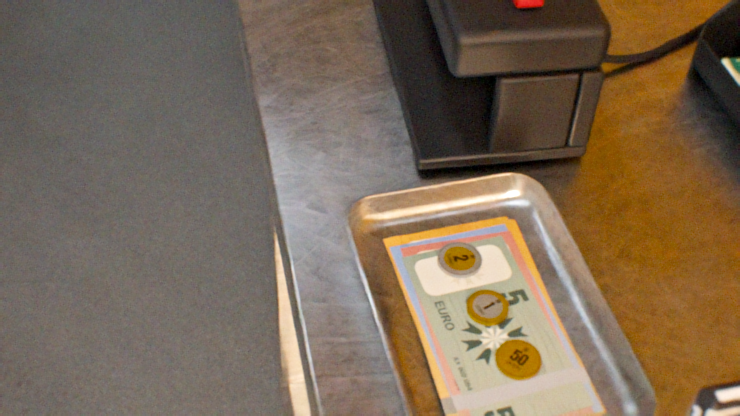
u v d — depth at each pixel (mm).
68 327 1678
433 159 622
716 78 667
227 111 2074
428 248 576
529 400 505
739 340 545
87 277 1754
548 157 634
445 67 686
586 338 540
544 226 591
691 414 387
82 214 1859
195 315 1702
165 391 1595
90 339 1662
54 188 1904
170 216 1862
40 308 1704
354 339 539
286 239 588
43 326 1678
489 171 633
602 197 619
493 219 597
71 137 2005
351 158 638
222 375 1619
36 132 2013
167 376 1615
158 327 1683
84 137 2006
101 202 1882
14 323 1680
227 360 1640
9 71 2145
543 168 636
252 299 1730
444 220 598
